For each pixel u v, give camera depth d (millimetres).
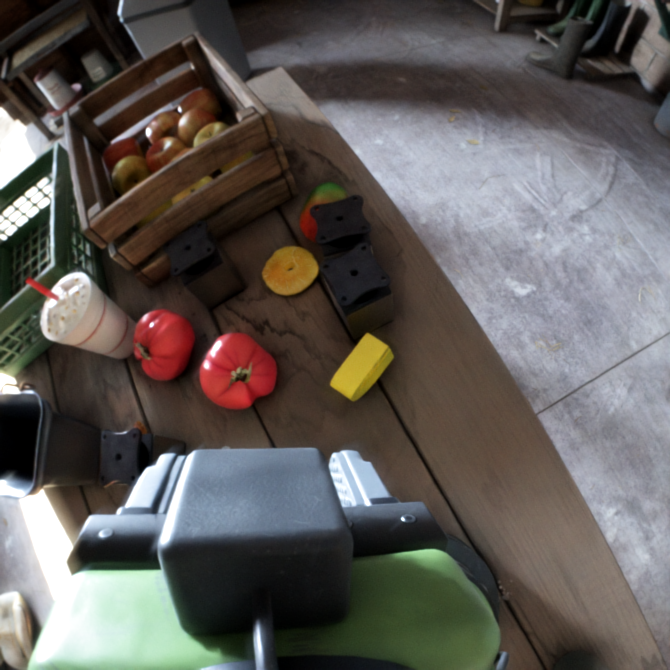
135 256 421
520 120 1467
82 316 352
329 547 59
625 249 1397
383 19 1564
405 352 499
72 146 349
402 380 494
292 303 502
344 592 64
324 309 502
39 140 1410
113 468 363
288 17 1560
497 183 1408
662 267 1397
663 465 1296
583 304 1355
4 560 1140
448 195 1391
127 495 462
